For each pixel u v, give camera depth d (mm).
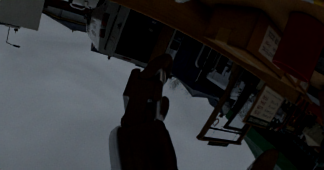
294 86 459
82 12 9355
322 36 160
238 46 336
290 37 203
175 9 470
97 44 4445
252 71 638
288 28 209
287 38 210
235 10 349
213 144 2393
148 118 117
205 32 444
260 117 813
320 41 164
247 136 4139
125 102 138
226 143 2430
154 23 4456
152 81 139
